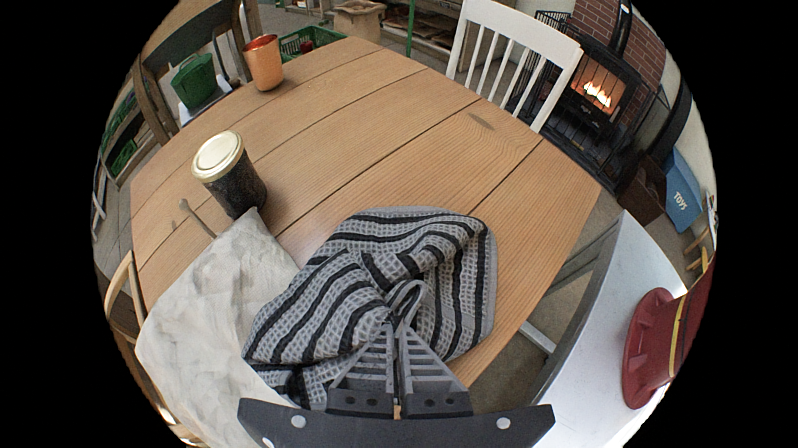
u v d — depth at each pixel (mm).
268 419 69
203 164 236
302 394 193
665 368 141
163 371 178
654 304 248
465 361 252
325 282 221
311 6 2514
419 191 353
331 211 334
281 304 223
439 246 254
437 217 316
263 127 412
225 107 450
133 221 307
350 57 534
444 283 286
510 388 841
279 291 256
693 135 850
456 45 685
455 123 424
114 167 1121
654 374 162
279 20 2663
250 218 278
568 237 328
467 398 99
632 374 201
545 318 981
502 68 630
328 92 460
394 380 177
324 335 182
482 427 76
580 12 1164
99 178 945
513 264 308
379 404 94
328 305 201
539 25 468
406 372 117
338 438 69
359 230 300
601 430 172
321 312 202
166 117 815
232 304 237
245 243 260
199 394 179
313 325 197
